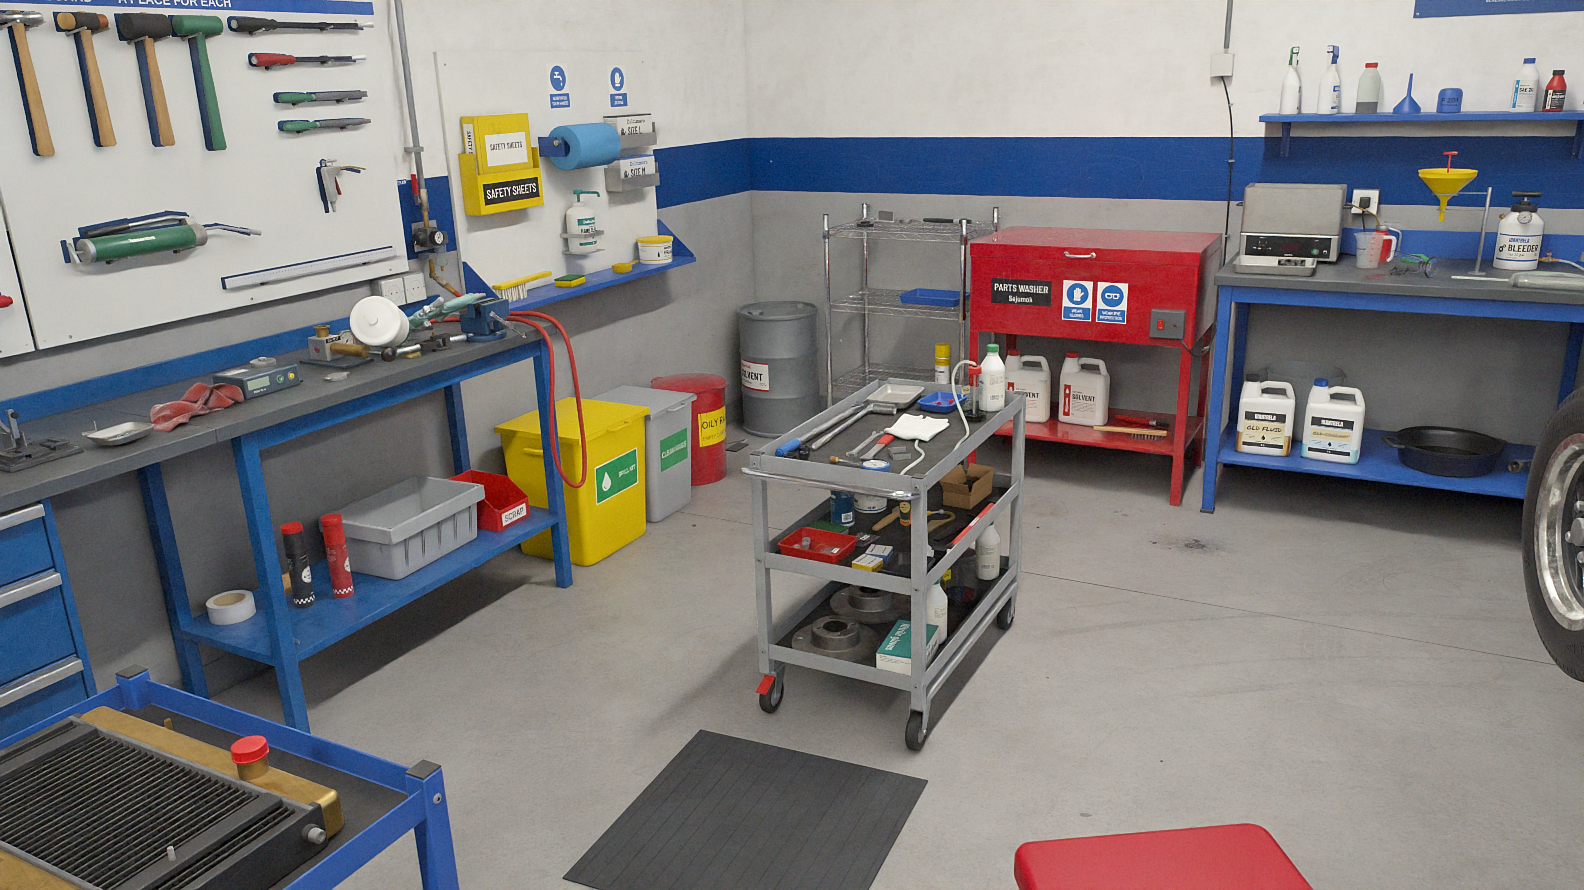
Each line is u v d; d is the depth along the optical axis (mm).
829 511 3261
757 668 3282
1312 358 4546
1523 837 2480
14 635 2271
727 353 5495
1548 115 3800
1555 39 3894
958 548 2923
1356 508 4302
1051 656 3298
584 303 4486
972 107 4892
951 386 3389
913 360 5365
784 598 3712
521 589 3838
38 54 2592
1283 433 4187
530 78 4042
